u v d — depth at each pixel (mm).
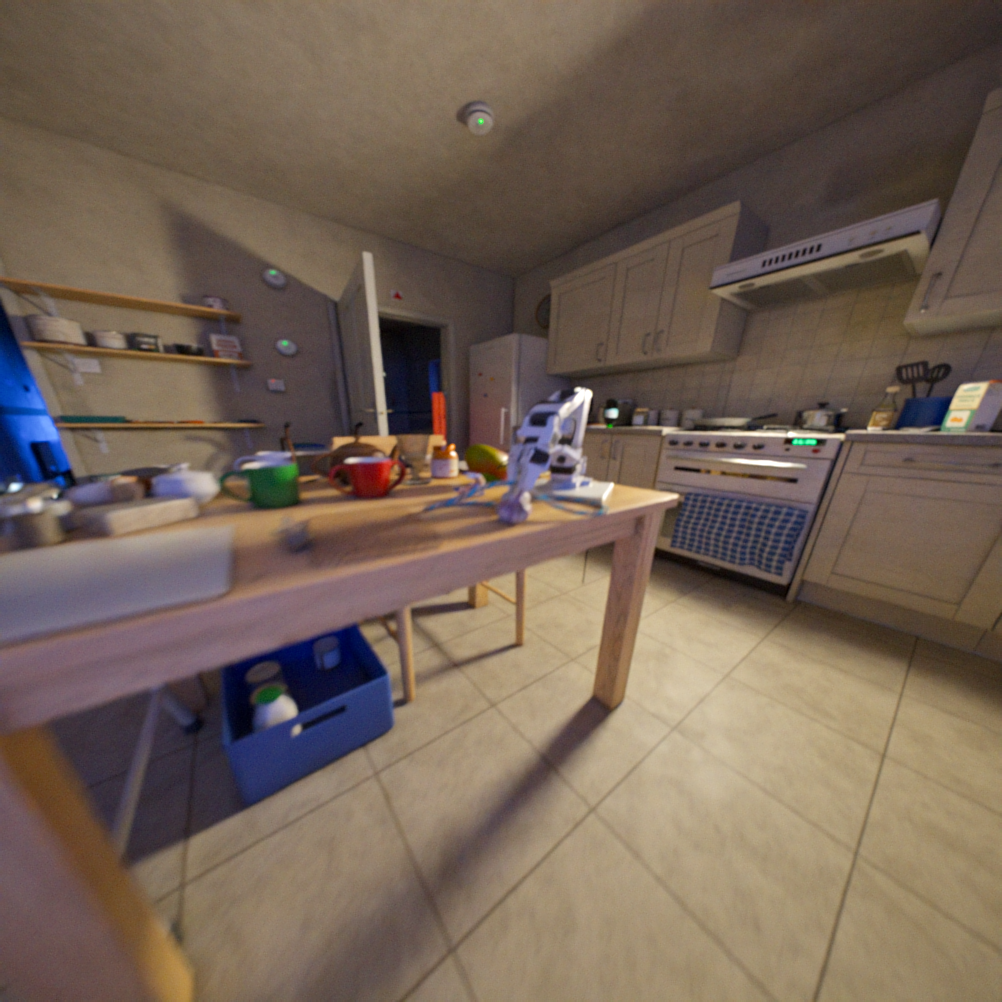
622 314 1998
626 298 1961
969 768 731
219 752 757
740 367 1848
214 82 1292
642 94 1329
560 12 1065
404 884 542
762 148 1586
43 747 290
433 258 2581
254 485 559
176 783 691
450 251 2560
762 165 1634
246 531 461
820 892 536
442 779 702
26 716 259
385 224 2215
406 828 617
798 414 1534
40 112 1422
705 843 598
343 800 662
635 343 1971
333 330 2328
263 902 521
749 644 1138
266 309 2104
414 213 2096
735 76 1258
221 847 588
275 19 1088
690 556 1663
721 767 730
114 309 1756
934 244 1120
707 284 1641
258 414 2231
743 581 1545
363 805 654
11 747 258
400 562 365
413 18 1083
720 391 1943
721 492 1501
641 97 1341
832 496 1258
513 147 1589
